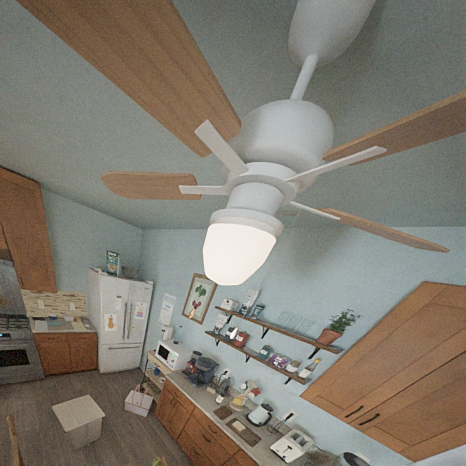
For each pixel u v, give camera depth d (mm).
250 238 435
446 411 765
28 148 1115
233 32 376
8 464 1697
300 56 338
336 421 1294
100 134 807
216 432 1609
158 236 2440
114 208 1963
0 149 1235
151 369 3222
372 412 941
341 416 1049
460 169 538
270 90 463
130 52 223
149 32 205
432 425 801
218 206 1228
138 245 2814
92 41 217
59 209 2098
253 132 343
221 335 1896
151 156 870
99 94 606
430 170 566
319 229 1152
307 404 1421
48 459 1817
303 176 351
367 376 933
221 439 1579
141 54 224
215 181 939
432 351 757
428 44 326
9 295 2351
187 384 1979
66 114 739
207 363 1778
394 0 291
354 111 461
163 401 2300
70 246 2370
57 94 651
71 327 2624
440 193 643
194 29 387
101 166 1100
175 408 2088
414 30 315
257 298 1557
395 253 940
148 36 208
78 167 1196
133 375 3530
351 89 418
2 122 913
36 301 2552
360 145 257
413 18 303
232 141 381
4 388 2492
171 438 2402
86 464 1860
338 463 1327
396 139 242
